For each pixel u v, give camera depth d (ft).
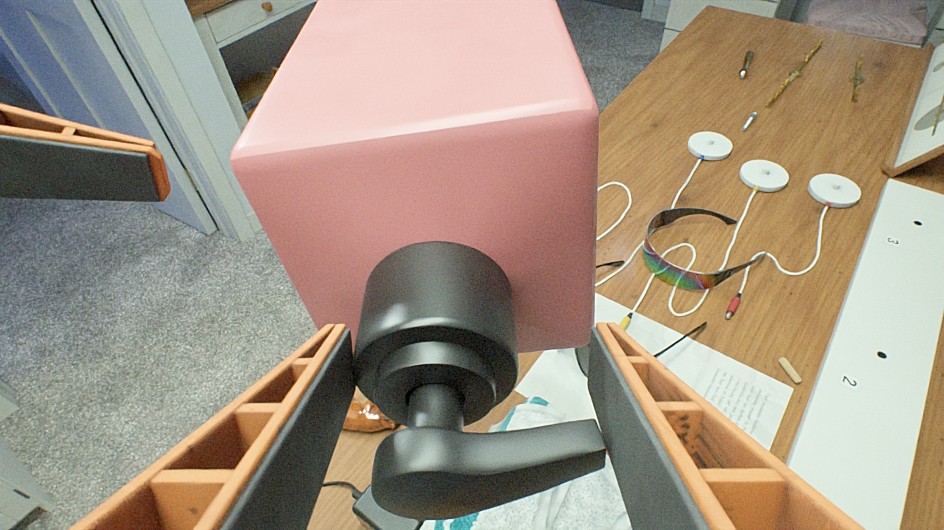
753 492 0.201
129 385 5.295
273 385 0.284
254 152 0.360
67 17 4.829
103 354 5.564
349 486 1.697
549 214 0.385
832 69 3.201
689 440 0.254
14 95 9.412
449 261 0.361
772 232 2.334
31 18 5.296
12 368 5.507
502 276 0.386
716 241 2.316
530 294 0.433
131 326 5.792
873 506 1.518
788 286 2.132
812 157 2.661
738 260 2.237
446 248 0.370
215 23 5.520
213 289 6.087
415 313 0.327
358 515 1.506
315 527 1.619
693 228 2.376
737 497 0.202
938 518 1.542
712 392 1.844
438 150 0.354
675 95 3.102
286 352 5.458
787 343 1.958
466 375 0.329
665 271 2.136
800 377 1.864
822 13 6.493
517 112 0.344
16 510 4.170
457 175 0.362
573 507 1.437
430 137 0.350
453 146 0.352
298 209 0.378
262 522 0.211
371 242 0.389
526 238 0.393
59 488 4.635
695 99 3.063
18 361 5.562
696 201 2.492
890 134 2.751
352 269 0.409
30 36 5.693
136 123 5.572
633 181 2.611
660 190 2.557
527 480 0.295
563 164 0.360
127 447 4.856
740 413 1.787
